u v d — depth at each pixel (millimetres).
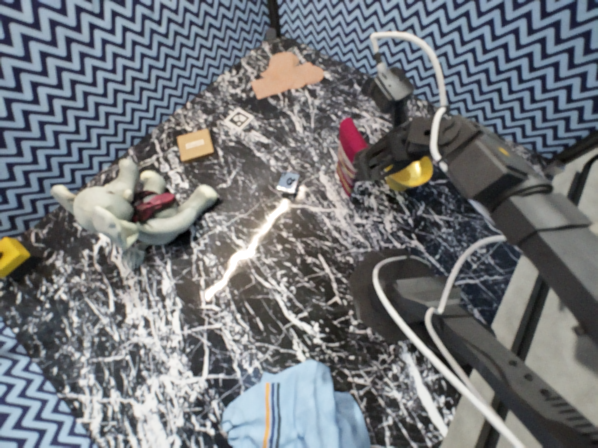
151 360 463
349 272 520
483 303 491
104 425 426
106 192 405
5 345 457
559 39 452
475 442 1083
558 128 561
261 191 602
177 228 494
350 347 465
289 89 739
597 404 1127
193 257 540
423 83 673
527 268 1375
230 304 500
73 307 504
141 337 479
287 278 518
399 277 434
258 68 779
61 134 523
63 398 443
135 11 506
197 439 416
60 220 583
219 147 658
